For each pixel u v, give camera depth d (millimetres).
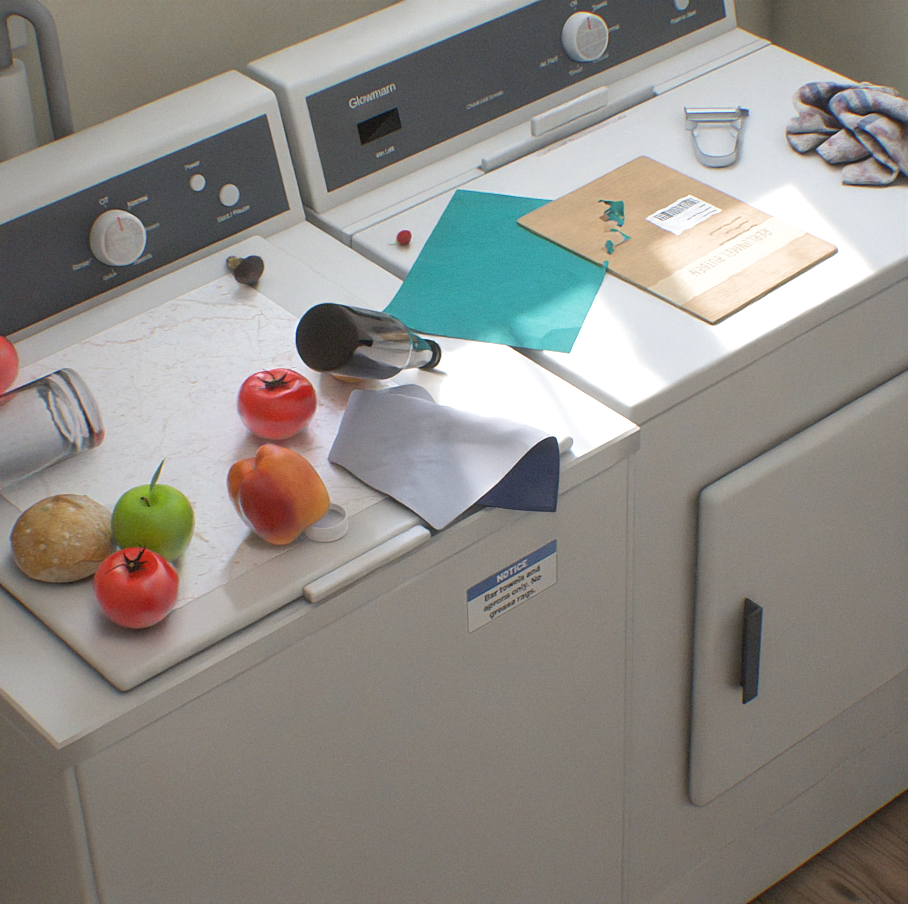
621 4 2942
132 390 2427
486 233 2686
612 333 2516
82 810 2101
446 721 2391
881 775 3139
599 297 2573
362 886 2424
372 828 2391
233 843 2256
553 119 2838
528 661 2438
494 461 2294
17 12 2561
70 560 2162
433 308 2566
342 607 2206
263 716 2201
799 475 2617
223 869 2264
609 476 2387
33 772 2120
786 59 2999
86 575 2175
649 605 2592
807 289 2571
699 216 2692
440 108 2805
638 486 2480
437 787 2432
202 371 2450
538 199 2742
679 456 2504
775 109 2896
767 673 2762
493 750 2468
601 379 2449
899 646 2944
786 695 2814
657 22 2985
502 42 2841
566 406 2413
